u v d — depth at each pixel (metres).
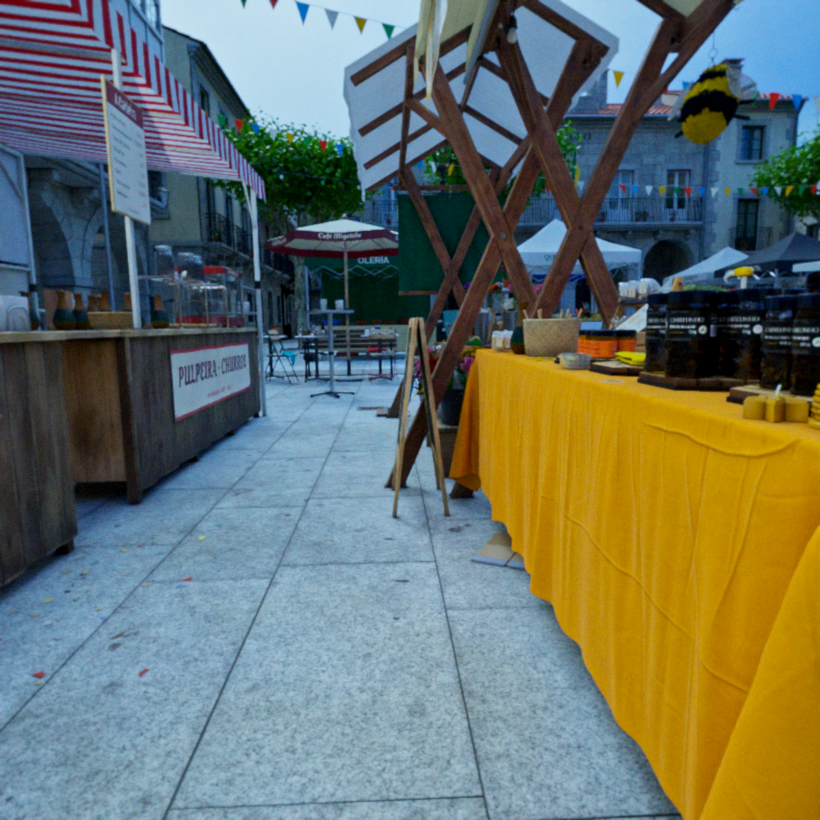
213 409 4.242
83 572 2.156
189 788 1.141
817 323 0.765
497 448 2.217
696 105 2.468
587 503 1.258
